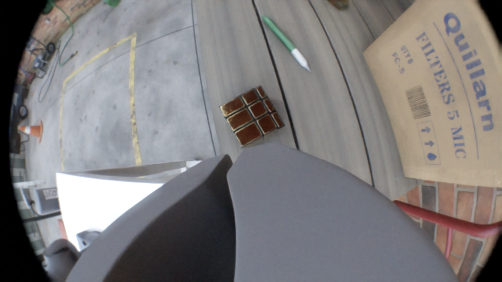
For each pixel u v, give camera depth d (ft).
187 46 3.720
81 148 3.309
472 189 0.670
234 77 0.780
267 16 0.825
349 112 0.793
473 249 0.462
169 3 3.846
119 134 3.431
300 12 0.840
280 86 0.830
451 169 0.448
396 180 0.773
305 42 0.819
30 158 2.928
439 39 0.346
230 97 0.770
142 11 3.792
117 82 3.547
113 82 3.541
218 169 0.175
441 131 0.480
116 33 3.686
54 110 3.310
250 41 0.803
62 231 1.640
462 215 0.748
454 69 0.334
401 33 0.519
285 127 0.769
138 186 0.617
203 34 0.797
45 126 3.209
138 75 3.592
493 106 0.189
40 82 3.308
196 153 3.495
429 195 1.227
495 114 0.185
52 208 1.684
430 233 1.157
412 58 0.521
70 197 0.574
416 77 0.539
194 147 3.505
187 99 3.595
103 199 0.596
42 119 3.209
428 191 1.243
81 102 3.427
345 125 0.785
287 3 0.843
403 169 0.777
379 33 0.862
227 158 0.215
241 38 0.803
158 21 3.768
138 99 3.537
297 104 0.782
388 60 0.665
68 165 3.212
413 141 0.663
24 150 2.787
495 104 0.177
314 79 0.799
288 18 0.830
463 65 0.285
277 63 0.798
